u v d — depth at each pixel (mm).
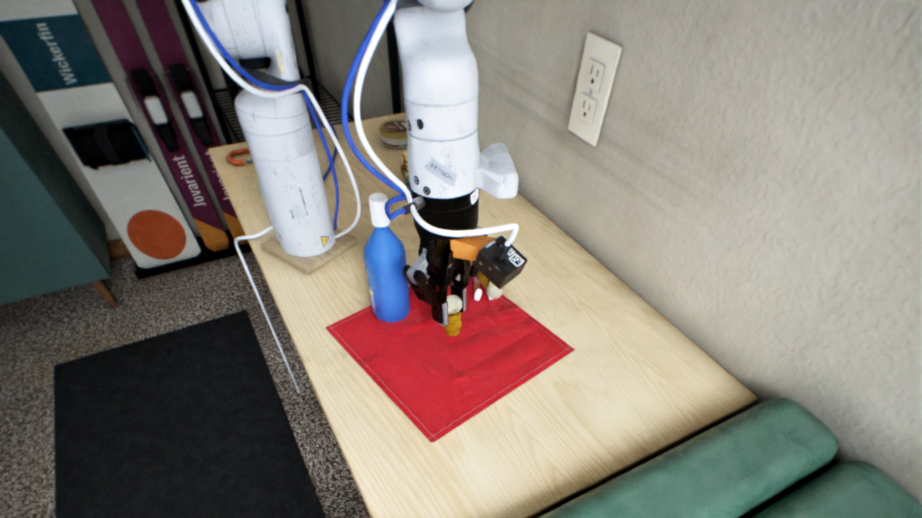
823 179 420
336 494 1413
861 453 480
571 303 661
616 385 568
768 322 517
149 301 1934
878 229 398
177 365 1714
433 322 629
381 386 559
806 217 444
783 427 472
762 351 537
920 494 446
